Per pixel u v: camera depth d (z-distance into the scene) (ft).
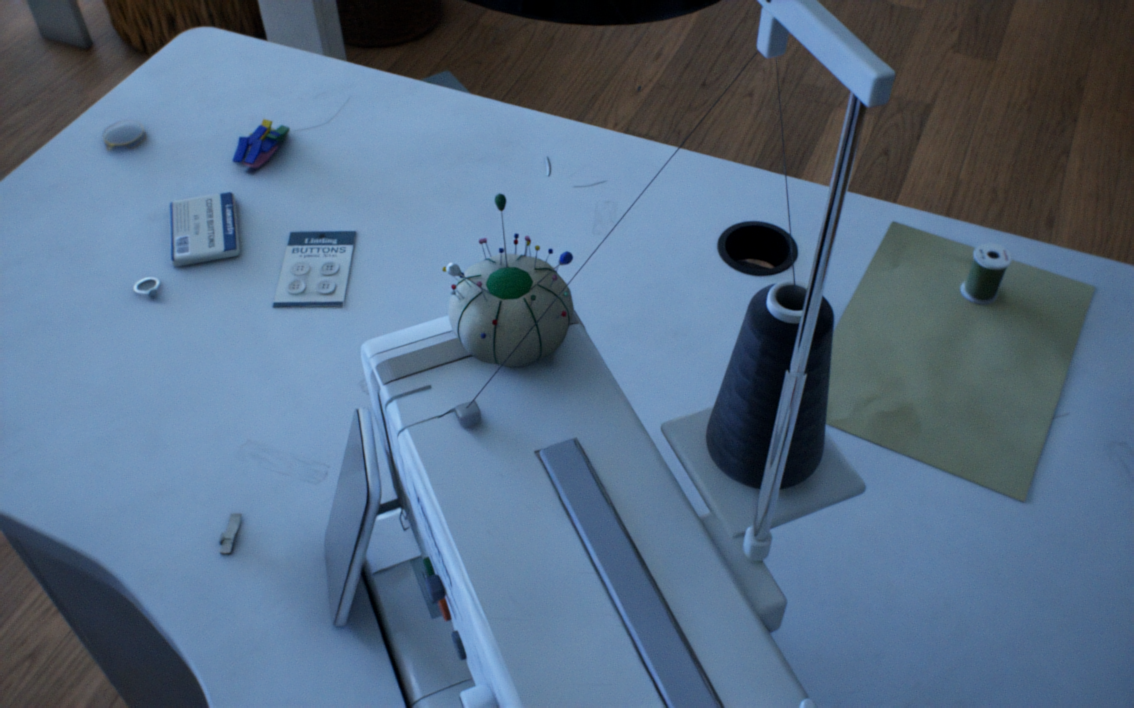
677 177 3.420
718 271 3.135
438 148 3.538
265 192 3.404
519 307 1.904
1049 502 2.592
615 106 7.749
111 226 3.309
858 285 3.084
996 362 2.884
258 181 3.441
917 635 2.369
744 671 1.579
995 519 2.563
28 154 7.491
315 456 2.718
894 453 2.695
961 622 2.388
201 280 3.146
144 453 2.733
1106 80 7.861
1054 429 2.736
